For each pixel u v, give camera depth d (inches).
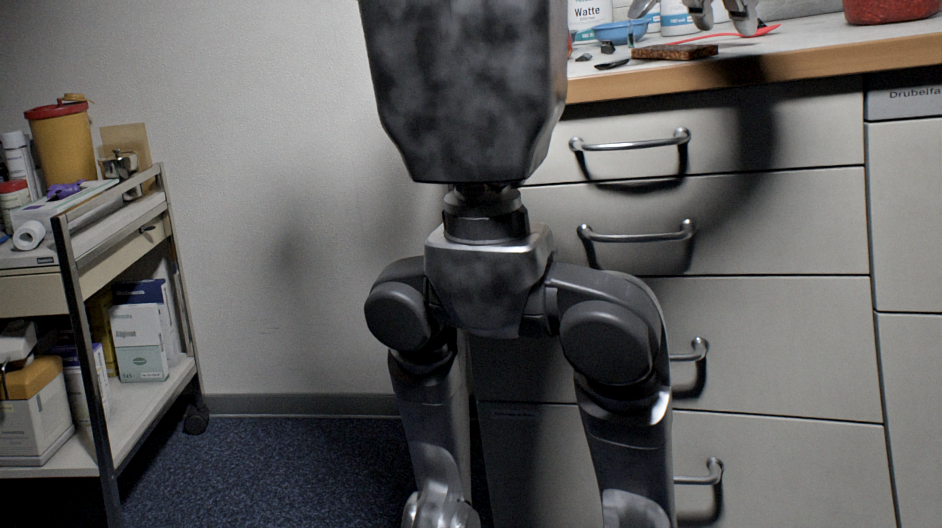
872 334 38.58
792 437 40.58
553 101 27.76
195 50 68.83
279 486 64.24
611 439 31.36
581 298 29.93
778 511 41.61
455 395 36.03
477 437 66.82
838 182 37.42
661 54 39.51
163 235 70.21
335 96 66.29
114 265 61.47
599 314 28.88
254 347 74.17
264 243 71.38
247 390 75.43
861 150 36.91
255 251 71.82
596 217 40.52
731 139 38.08
